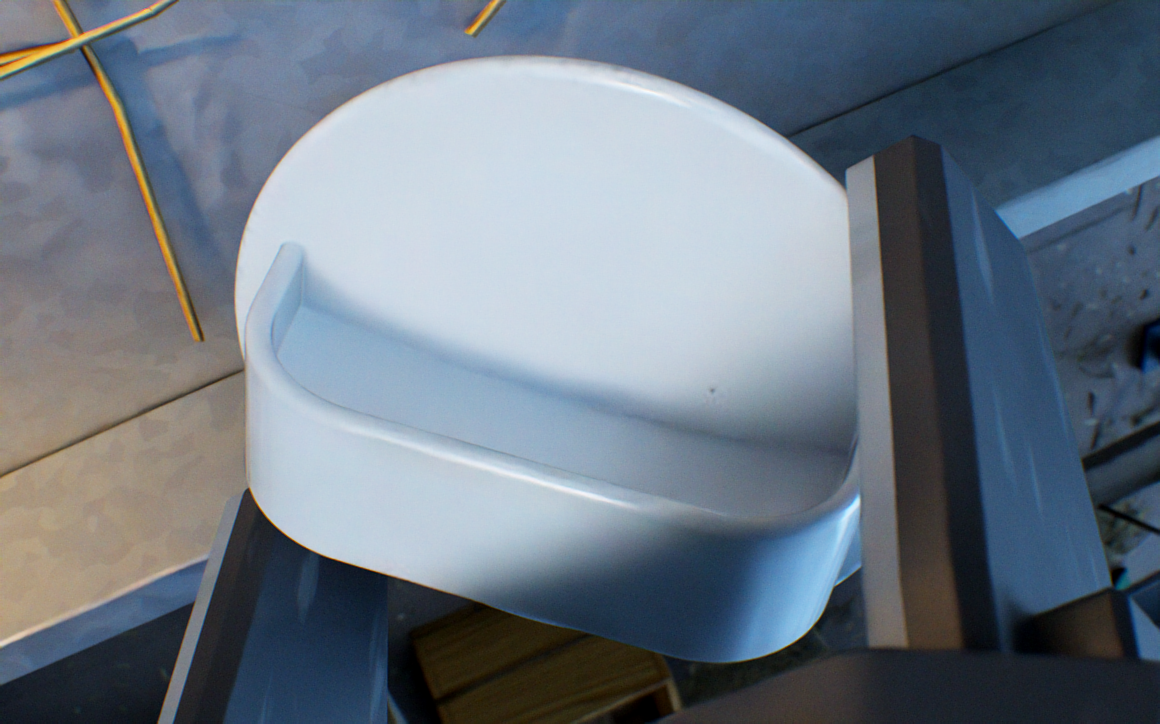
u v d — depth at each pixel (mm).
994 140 354
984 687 94
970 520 111
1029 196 343
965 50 369
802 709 95
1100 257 1900
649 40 332
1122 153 346
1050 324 1960
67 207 305
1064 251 1862
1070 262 1883
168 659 1761
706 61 342
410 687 1982
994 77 366
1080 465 138
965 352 124
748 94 353
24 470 346
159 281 327
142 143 301
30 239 306
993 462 118
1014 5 365
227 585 174
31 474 345
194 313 331
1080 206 352
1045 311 1935
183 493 334
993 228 147
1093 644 107
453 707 1822
